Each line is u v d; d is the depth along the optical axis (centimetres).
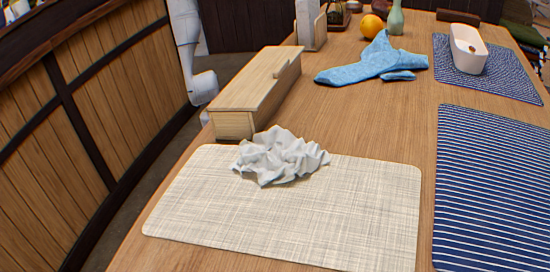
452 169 45.9
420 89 61.3
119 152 132.6
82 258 117.3
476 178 45.1
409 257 36.5
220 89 209.8
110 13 99.0
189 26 73.0
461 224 39.7
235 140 48.9
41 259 94.0
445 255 36.8
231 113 44.9
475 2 196.7
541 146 52.2
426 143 49.8
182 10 69.4
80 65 93.4
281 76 50.7
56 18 69.8
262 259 35.8
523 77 71.2
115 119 124.4
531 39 220.8
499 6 194.3
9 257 77.0
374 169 44.9
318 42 71.1
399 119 53.6
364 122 52.5
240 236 37.2
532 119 58.4
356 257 36.2
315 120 52.5
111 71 112.8
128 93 128.5
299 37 69.1
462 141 50.4
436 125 53.3
